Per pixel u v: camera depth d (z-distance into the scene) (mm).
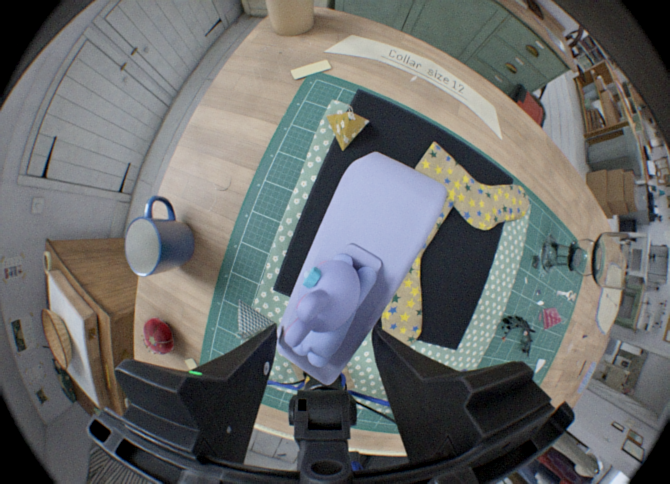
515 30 537
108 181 838
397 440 357
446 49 962
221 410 51
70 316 329
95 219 819
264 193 311
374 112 315
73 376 327
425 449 53
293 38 301
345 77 314
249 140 308
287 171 312
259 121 307
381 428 347
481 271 342
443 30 822
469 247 338
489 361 360
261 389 84
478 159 333
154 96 905
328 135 314
